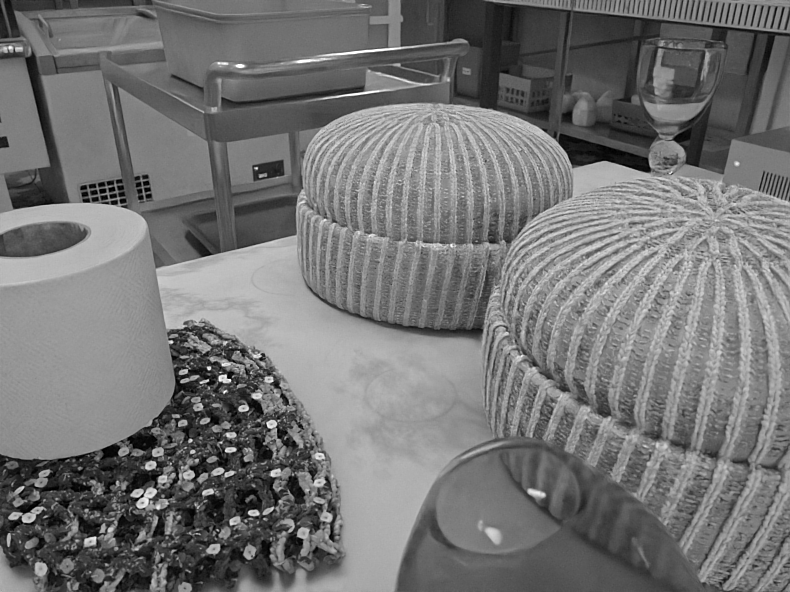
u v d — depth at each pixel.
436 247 0.457
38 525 0.306
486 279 0.468
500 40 1.850
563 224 0.340
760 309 0.265
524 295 0.327
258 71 0.828
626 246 0.307
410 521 0.331
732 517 0.271
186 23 1.082
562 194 0.484
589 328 0.289
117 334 0.336
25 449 0.341
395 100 1.025
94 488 0.328
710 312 0.268
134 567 0.285
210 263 0.593
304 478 0.333
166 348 0.382
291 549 0.310
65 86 2.271
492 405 0.369
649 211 0.327
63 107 2.292
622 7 1.419
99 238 0.345
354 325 0.498
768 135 1.806
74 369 0.327
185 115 0.949
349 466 0.365
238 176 2.745
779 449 0.260
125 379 0.347
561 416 0.310
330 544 0.300
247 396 0.421
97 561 0.306
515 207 0.457
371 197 0.465
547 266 0.322
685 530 0.284
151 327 0.359
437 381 0.435
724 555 0.283
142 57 1.357
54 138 2.334
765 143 1.736
